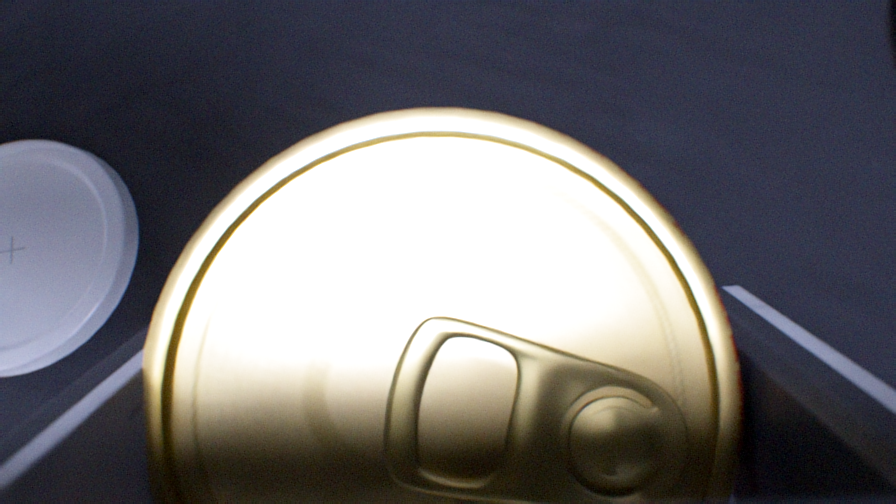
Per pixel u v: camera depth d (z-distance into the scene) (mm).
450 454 76
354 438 77
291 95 263
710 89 247
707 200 235
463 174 76
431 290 76
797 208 231
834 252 225
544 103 252
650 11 260
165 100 268
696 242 231
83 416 63
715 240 230
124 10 283
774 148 238
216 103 265
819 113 241
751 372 74
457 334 75
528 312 76
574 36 259
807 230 228
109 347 239
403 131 74
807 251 226
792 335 75
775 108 243
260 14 276
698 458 75
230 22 276
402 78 261
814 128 239
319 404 77
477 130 74
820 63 246
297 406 77
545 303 76
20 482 54
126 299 244
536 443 74
